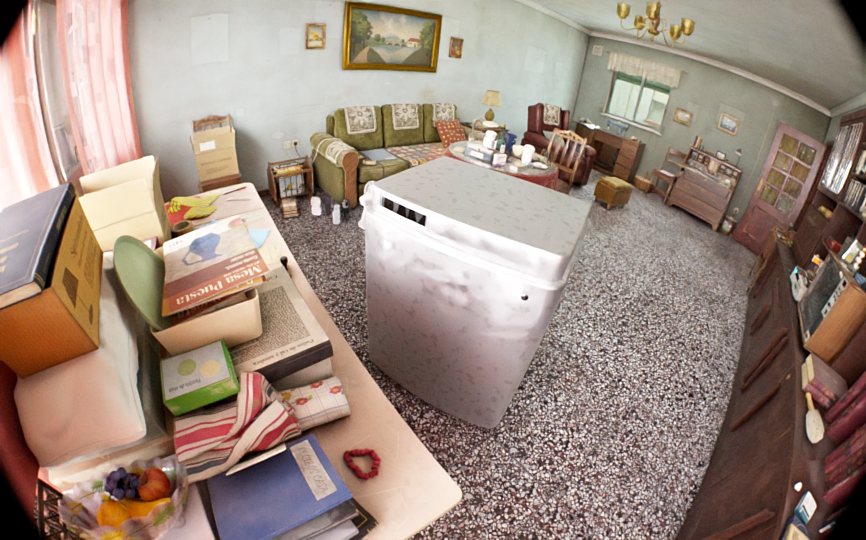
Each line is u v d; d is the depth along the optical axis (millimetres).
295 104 2895
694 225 4038
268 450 478
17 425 184
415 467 567
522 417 1460
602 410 1499
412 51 3324
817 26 880
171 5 1643
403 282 1166
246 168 2912
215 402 502
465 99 4181
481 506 1086
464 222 958
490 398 1233
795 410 657
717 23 1997
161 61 1859
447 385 1307
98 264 383
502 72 4299
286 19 2357
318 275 2205
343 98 3179
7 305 170
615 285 2482
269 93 2670
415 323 1228
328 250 2470
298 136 3100
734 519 587
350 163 2698
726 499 729
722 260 3194
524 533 987
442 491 529
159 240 900
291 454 454
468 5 3364
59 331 246
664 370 1735
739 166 3700
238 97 2499
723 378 1660
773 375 1028
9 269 181
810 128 2514
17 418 190
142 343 482
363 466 555
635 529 951
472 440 1344
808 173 2570
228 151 2331
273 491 382
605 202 4126
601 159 5721
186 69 2048
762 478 608
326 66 2869
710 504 808
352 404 671
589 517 1027
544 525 1012
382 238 1143
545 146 4039
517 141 5312
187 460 406
